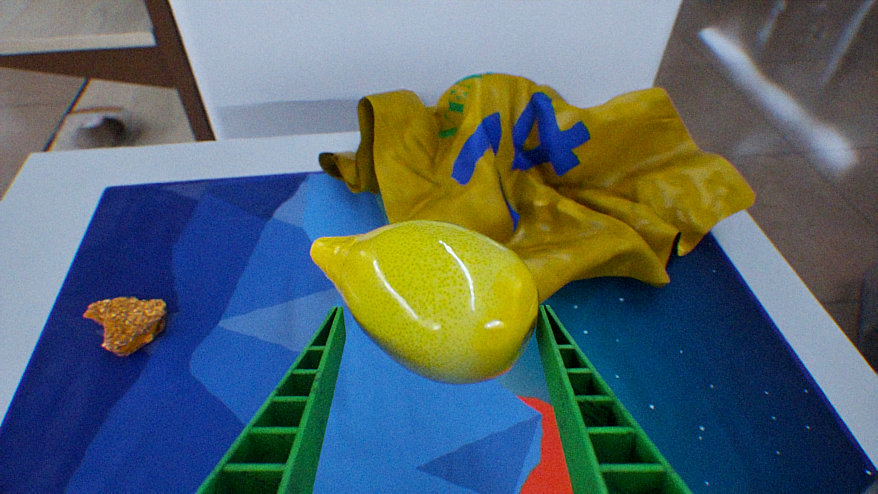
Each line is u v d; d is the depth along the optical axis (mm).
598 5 696
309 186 442
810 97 1994
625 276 377
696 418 304
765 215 1544
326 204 427
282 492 127
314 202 428
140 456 287
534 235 391
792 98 1988
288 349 333
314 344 185
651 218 365
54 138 1043
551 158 417
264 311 353
